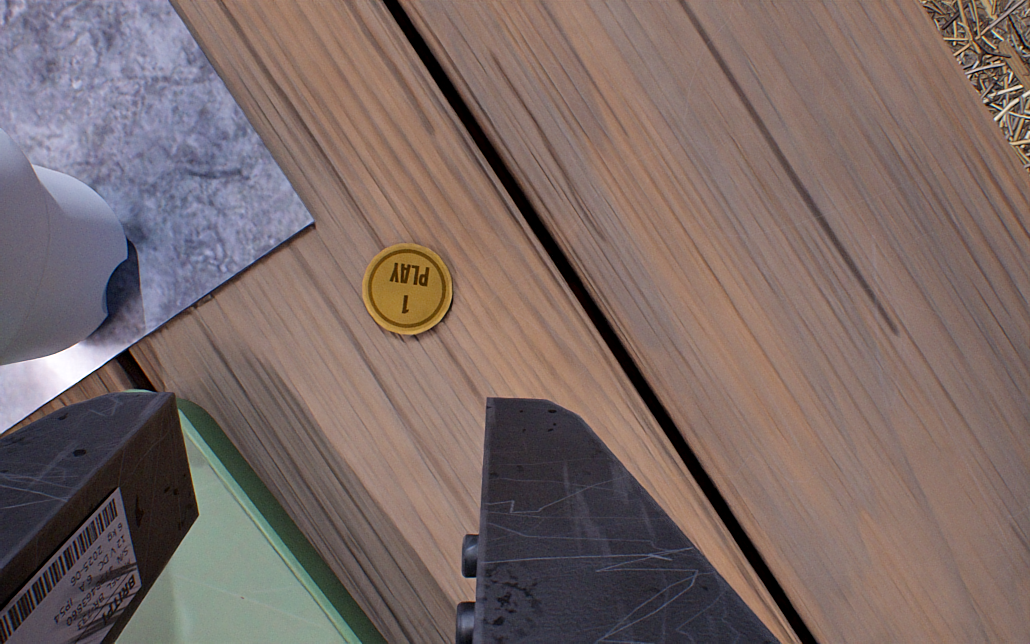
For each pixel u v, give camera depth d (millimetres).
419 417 193
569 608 66
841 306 188
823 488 191
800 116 186
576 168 188
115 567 89
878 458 190
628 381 192
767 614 193
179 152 189
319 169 190
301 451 194
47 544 76
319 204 191
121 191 190
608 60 187
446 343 192
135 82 189
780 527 191
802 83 185
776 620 193
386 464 194
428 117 189
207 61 188
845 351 189
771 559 192
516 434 96
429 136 189
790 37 185
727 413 190
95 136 190
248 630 194
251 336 193
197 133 189
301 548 180
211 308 193
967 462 189
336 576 190
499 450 92
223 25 189
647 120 187
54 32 189
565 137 188
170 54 188
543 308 190
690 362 190
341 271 192
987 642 191
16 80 190
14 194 141
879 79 185
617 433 192
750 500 191
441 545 195
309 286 192
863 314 188
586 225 189
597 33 186
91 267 173
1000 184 185
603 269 189
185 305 191
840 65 185
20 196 142
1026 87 1052
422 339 192
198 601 194
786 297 188
